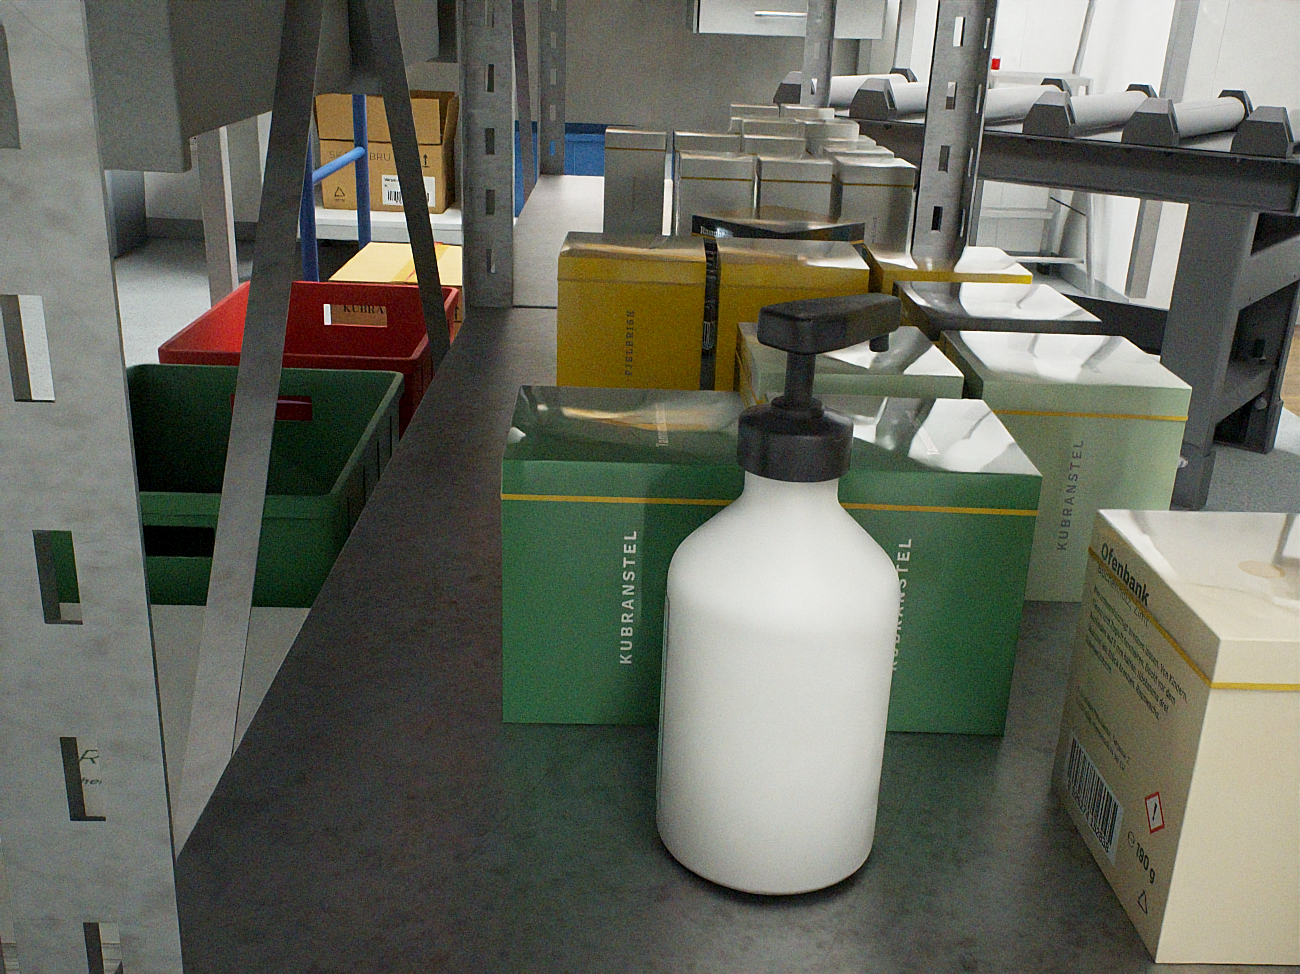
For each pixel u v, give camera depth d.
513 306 1.155
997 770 0.481
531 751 0.480
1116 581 0.418
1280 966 0.390
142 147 0.613
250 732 0.486
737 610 0.377
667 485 0.466
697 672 0.391
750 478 0.390
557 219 1.587
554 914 0.397
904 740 0.498
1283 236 2.414
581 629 0.485
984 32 1.061
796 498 0.383
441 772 0.465
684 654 0.394
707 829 0.404
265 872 0.411
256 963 0.373
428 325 0.978
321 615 0.576
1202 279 2.214
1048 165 2.363
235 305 1.798
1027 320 0.699
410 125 0.805
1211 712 0.359
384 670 0.533
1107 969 0.385
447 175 3.854
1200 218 2.192
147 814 0.303
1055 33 4.145
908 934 0.395
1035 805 0.461
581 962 0.378
